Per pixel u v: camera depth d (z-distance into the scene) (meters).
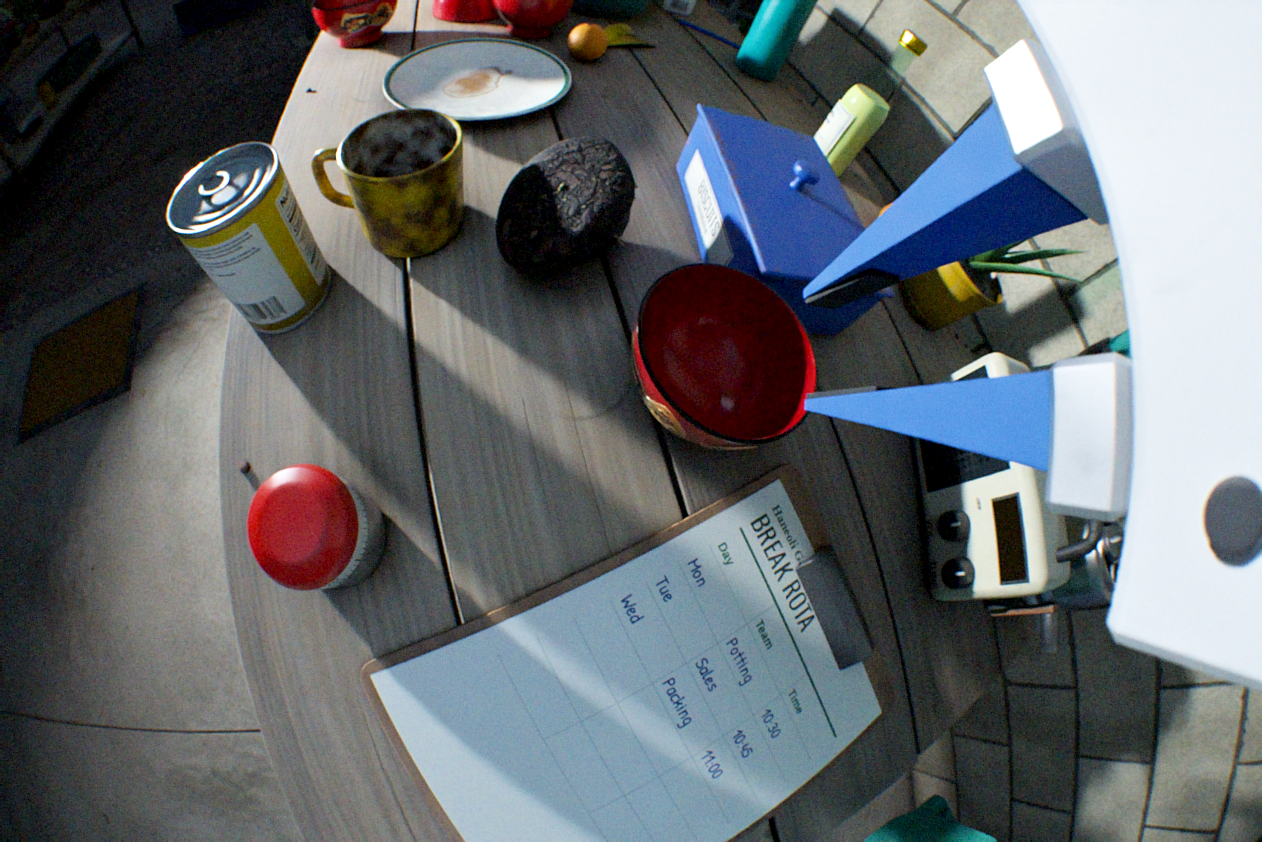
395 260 0.282
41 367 0.634
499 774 0.187
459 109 0.342
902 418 0.076
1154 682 0.302
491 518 0.242
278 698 0.173
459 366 0.268
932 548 0.293
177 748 0.520
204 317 0.893
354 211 0.288
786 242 0.272
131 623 0.587
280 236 0.188
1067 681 0.498
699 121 0.324
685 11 0.582
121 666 0.533
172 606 0.649
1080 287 0.462
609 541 0.254
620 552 0.249
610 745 0.207
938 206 0.061
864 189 0.479
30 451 0.565
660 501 0.270
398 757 0.181
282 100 1.231
